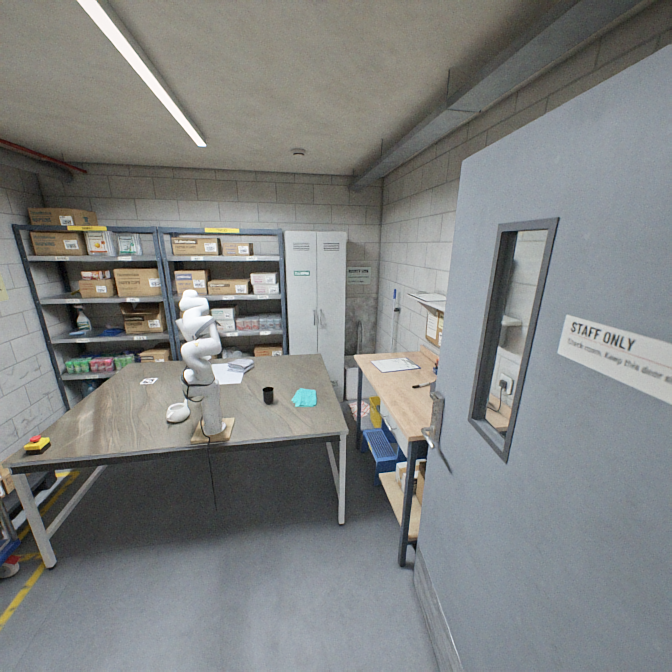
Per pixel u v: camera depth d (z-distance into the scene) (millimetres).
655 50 921
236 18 999
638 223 480
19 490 1522
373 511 2077
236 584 1625
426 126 1527
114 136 2121
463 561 1072
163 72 1319
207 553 1786
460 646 1103
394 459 2256
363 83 1395
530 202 719
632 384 492
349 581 1644
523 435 753
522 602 765
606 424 538
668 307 441
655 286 458
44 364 2785
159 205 3032
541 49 921
